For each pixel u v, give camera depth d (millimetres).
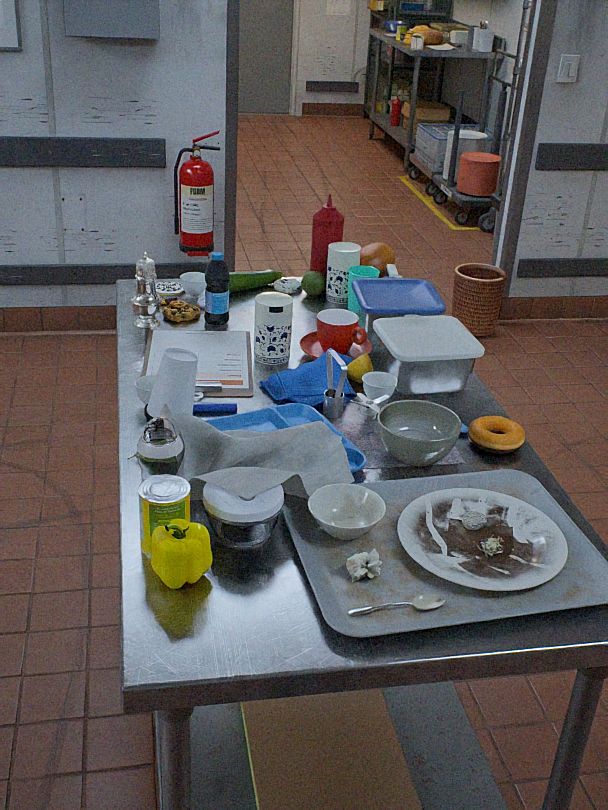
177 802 1332
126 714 2269
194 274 2298
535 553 1416
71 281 4084
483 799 1798
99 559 2790
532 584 1330
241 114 8767
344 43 8587
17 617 2548
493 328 4412
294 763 1802
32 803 2031
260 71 8674
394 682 1225
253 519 1365
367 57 8644
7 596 2622
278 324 1930
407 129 7455
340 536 1413
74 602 2616
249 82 8703
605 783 2159
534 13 4016
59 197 3921
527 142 4180
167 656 1199
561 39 3989
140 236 4067
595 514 3140
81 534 2895
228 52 3770
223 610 1282
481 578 1344
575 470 3387
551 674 2464
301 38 8498
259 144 7713
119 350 1998
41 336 4168
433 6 8273
